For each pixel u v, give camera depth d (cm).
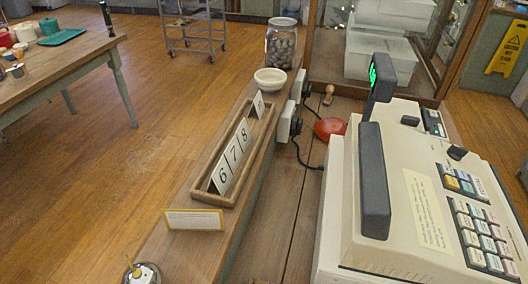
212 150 54.0
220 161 44.0
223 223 38.9
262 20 447.9
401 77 91.9
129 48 372.3
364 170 37.9
